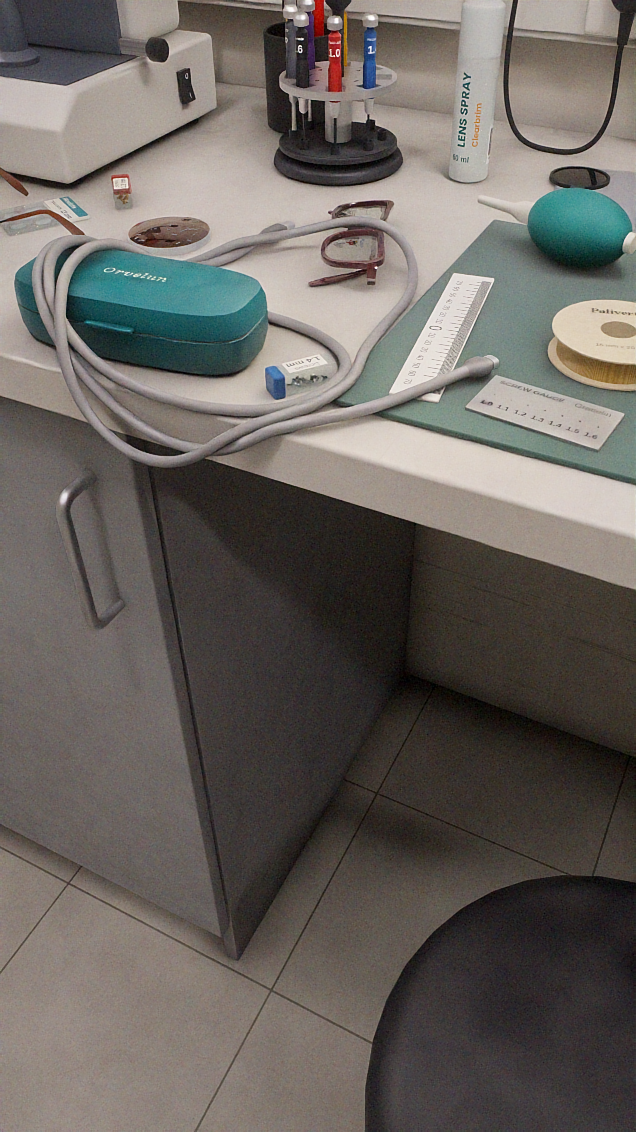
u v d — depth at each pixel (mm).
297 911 1239
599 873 1277
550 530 464
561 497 465
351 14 893
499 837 1320
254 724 979
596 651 1321
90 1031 1126
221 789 950
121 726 875
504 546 485
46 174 781
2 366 587
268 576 891
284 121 891
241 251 678
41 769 1037
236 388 546
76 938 1214
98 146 794
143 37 849
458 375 530
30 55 799
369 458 493
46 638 834
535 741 1446
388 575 1278
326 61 821
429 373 546
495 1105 562
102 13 793
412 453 495
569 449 489
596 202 620
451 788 1383
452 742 1446
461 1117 557
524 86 897
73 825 1101
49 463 663
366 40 735
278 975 1175
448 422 510
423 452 495
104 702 860
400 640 1457
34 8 821
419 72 935
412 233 716
